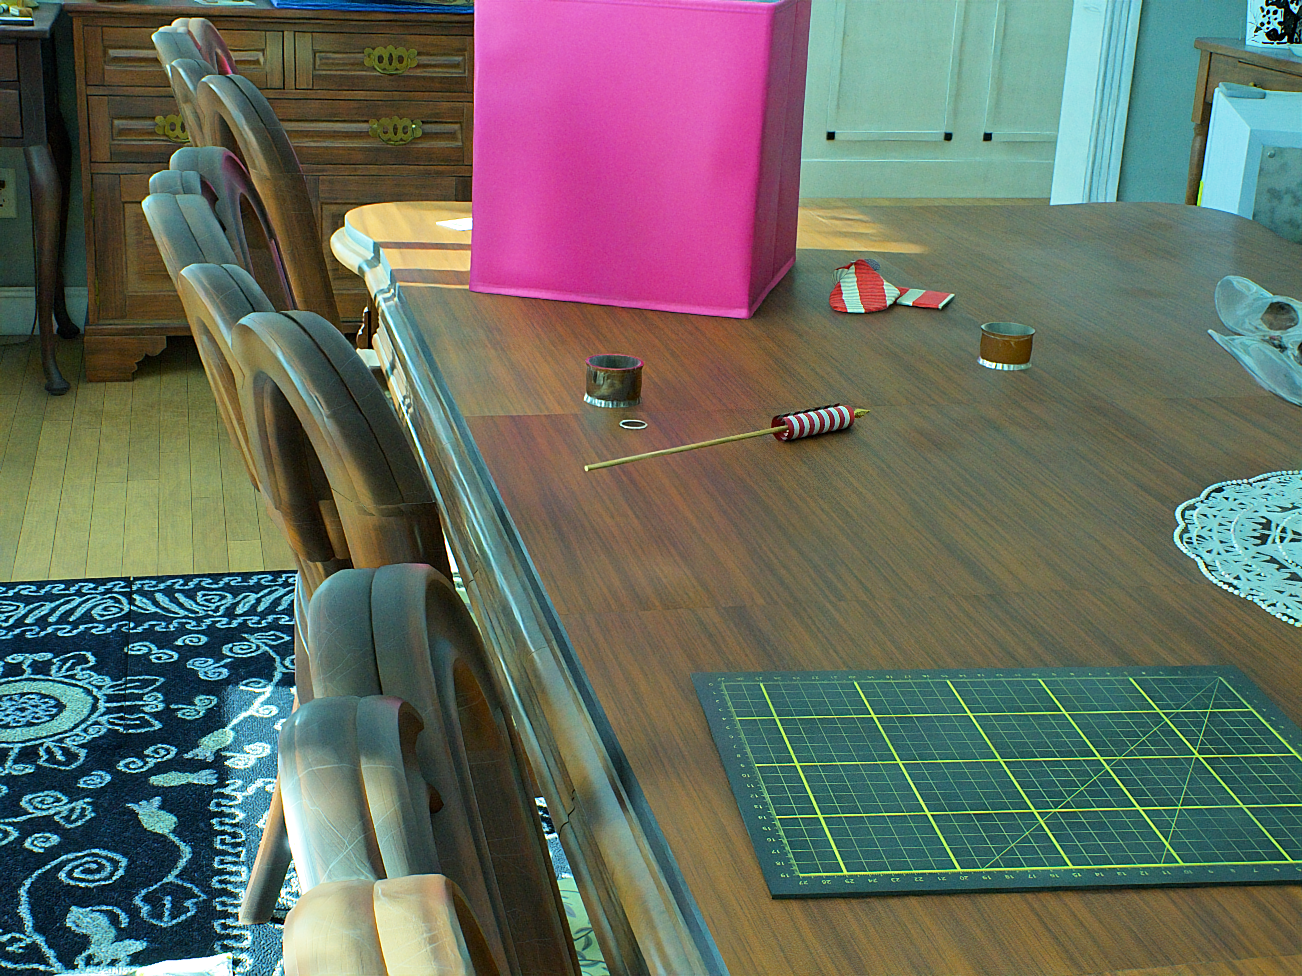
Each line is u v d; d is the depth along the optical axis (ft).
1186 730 3.169
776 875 2.668
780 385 5.061
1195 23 16.217
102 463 12.019
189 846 7.626
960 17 21.620
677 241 5.694
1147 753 3.082
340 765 1.397
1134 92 16.295
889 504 4.196
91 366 13.632
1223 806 2.924
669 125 5.597
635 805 2.920
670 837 2.770
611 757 3.079
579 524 3.988
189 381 13.809
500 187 5.776
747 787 2.908
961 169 22.216
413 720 1.587
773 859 2.709
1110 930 2.590
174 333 13.689
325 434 2.530
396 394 6.356
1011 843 2.784
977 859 2.736
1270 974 2.508
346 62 13.389
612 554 3.833
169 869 7.457
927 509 4.176
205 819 7.833
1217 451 4.676
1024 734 3.126
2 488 11.505
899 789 2.925
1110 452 4.630
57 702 8.788
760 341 5.488
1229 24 16.291
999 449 4.613
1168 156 16.561
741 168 5.586
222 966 6.821
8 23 12.519
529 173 5.730
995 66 21.905
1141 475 4.471
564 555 3.816
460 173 13.821
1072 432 4.774
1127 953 2.538
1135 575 3.854
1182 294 6.309
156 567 10.427
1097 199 16.508
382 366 6.730
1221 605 3.722
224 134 5.043
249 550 10.726
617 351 5.313
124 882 7.354
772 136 5.705
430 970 1.099
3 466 11.881
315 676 1.632
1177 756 3.077
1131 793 2.949
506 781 1.921
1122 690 3.307
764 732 3.088
